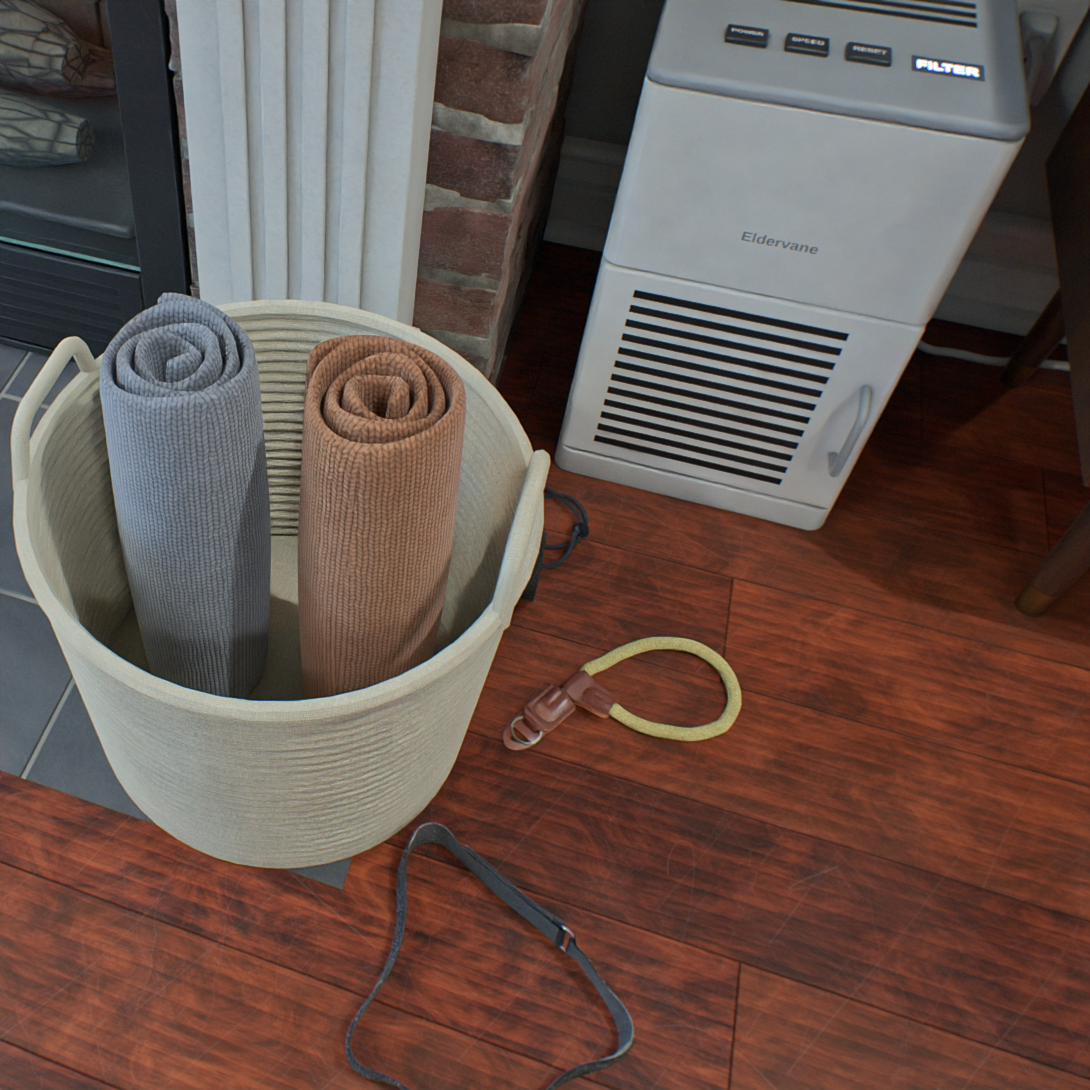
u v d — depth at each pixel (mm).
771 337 942
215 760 745
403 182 856
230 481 756
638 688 976
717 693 971
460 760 939
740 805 908
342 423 689
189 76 855
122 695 728
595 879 875
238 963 843
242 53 822
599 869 879
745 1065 791
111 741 841
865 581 1038
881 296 883
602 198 1311
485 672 807
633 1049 799
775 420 999
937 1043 796
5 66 1168
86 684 784
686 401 1018
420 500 708
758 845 888
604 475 1115
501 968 836
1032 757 927
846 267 876
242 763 736
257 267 965
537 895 868
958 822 895
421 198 923
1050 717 949
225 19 807
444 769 882
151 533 784
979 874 869
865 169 818
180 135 984
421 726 750
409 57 784
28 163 1188
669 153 861
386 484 692
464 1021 814
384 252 908
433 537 744
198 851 897
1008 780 915
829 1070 787
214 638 871
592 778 926
